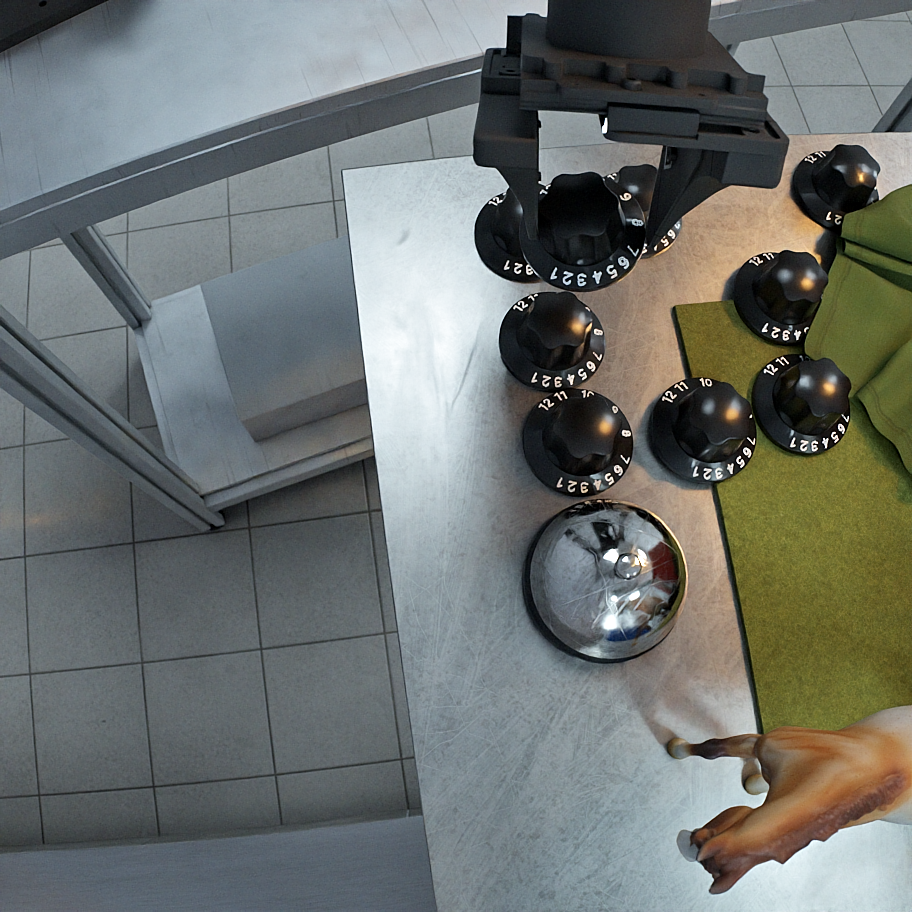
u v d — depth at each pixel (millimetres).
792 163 499
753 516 431
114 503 1345
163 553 1325
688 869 385
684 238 481
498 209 448
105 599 1302
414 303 465
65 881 890
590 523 390
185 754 1239
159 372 1252
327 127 522
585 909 379
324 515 1348
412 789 1234
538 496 436
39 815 1203
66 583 1307
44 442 1372
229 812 1217
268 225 1493
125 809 1212
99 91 490
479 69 520
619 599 374
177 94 489
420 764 398
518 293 468
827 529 430
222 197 1508
